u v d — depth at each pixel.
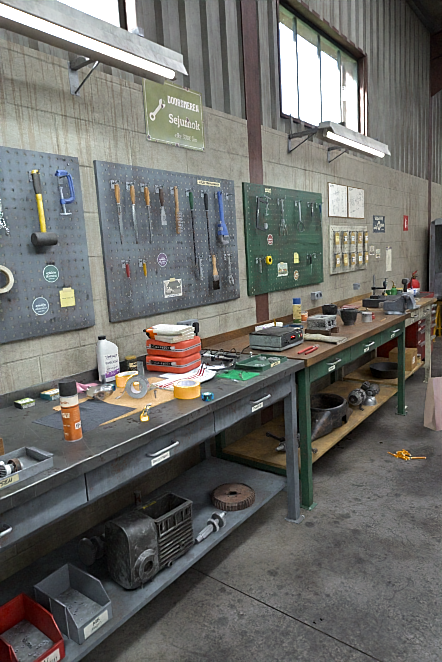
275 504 2.725
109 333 2.384
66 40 1.709
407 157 6.142
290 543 2.354
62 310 2.138
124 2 2.444
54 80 2.066
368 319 3.526
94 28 1.667
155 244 2.579
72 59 2.151
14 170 1.924
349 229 4.688
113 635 1.843
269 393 2.243
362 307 4.398
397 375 4.348
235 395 1.959
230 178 3.119
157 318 2.649
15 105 1.933
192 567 2.218
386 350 5.274
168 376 2.275
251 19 3.212
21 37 1.968
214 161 2.976
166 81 2.600
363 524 2.477
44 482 1.267
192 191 2.797
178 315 2.787
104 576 1.862
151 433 1.579
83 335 2.259
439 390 3.641
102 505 2.408
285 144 3.656
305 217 3.939
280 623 1.852
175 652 1.746
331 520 2.531
